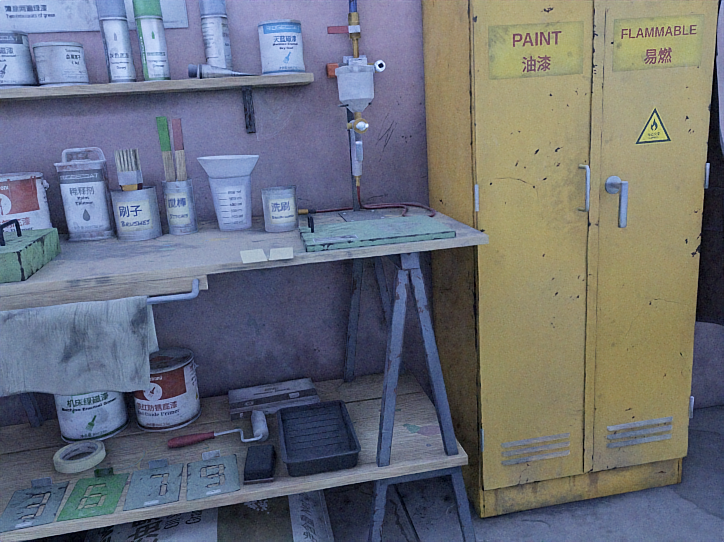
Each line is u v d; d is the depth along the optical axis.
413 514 1.691
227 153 1.672
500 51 1.363
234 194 1.486
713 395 2.151
